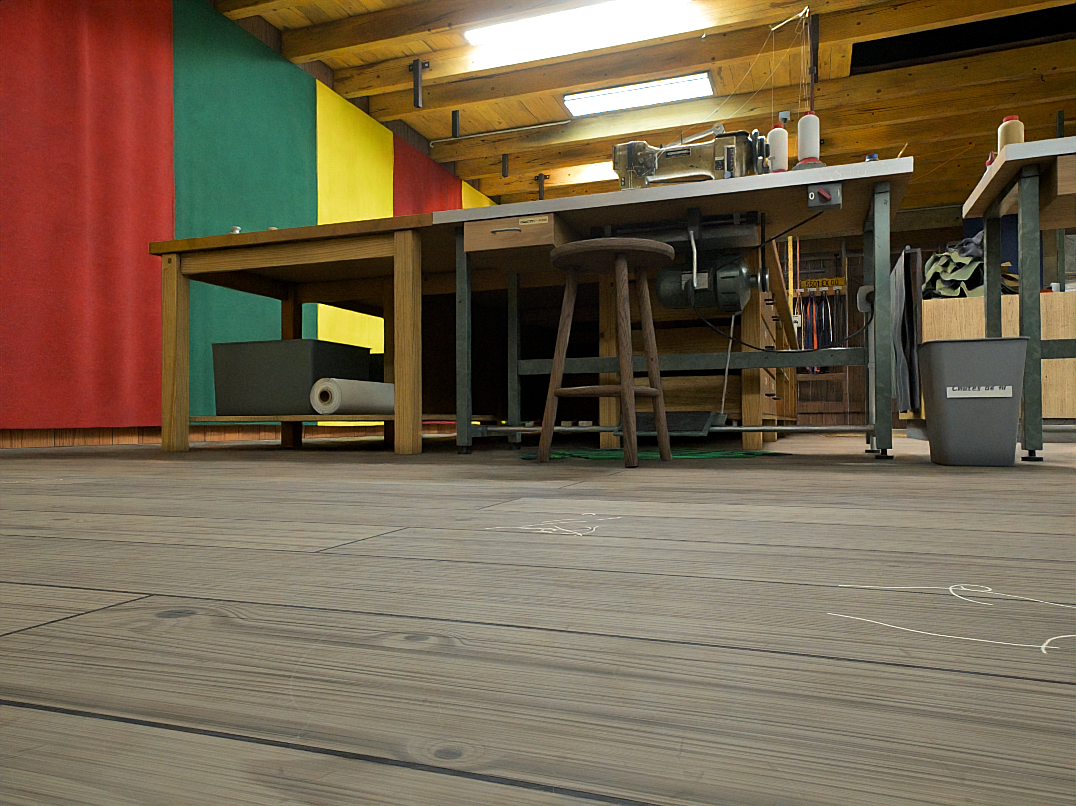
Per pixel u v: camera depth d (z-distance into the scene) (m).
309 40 5.320
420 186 7.121
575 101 6.412
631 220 2.538
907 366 4.326
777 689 0.306
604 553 0.620
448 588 0.492
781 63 5.916
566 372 2.971
